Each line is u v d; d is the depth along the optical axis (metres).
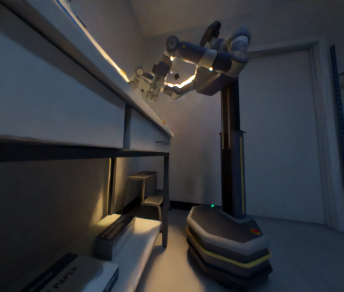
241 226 0.732
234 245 0.587
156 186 1.508
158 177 1.571
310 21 1.326
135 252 0.623
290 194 1.284
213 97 1.500
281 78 1.409
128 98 0.290
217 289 0.601
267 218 1.300
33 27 0.129
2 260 0.461
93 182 0.888
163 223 0.877
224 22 1.558
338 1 1.282
